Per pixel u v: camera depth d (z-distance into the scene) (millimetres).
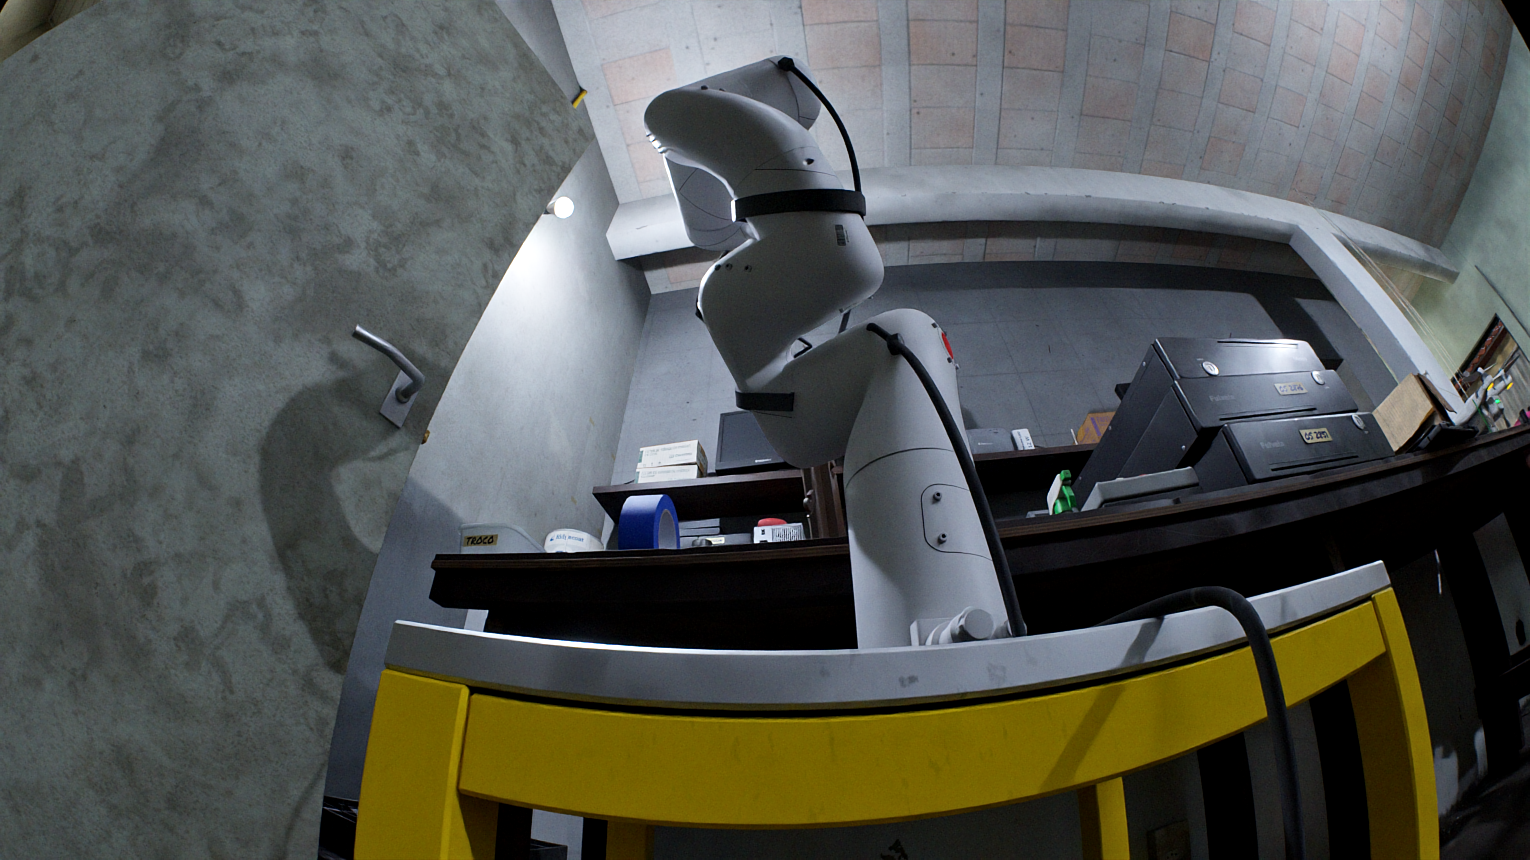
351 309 543
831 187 367
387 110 607
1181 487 482
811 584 458
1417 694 87
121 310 241
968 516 293
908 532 289
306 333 476
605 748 116
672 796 110
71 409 187
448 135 743
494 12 891
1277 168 1621
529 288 1454
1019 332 2141
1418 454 347
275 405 427
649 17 1543
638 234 2091
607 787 110
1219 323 1998
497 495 1244
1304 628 122
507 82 922
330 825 426
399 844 92
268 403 418
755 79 399
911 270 2499
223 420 362
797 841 717
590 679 125
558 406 1620
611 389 2084
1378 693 105
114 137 187
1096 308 2168
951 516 289
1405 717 84
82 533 189
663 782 112
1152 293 2184
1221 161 1718
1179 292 2166
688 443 1826
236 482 368
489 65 866
